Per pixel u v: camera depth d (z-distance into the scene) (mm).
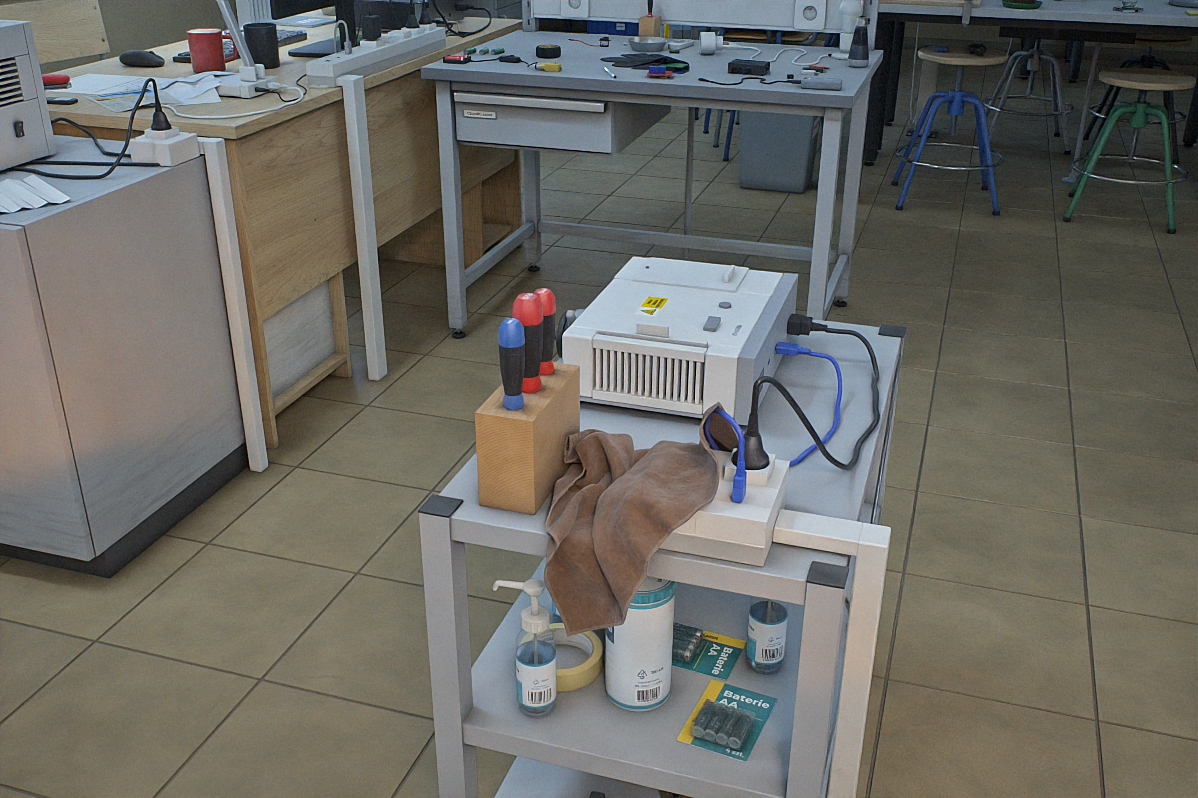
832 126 2719
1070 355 3199
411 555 2293
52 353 1977
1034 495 2517
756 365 1390
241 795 1719
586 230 3675
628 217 4326
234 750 1803
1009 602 2165
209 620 2100
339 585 2200
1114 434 2777
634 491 1174
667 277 1612
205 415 2413
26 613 2115
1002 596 2182
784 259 3909
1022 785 1747
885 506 2472
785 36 4889
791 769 1235
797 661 1468
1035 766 1783
